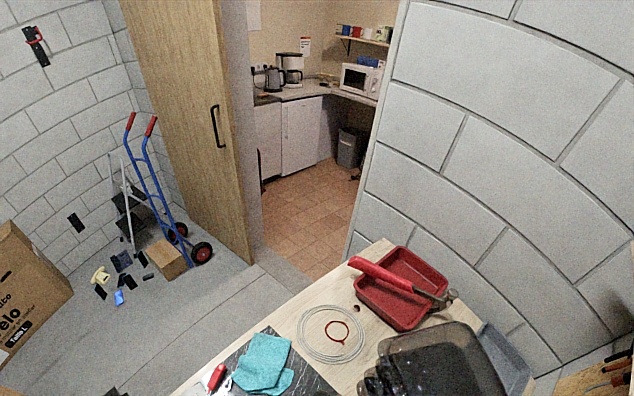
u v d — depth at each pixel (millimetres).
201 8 390
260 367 640
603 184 239
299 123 1758
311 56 1494
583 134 211
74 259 1886
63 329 1766
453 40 236
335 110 1885
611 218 265
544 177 331
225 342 1702
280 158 2022
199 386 657
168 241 1871
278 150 1924
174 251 1758
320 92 1524
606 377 357
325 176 2325
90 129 1122
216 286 1841
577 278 412
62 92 792
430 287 765
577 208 314
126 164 1560
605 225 283
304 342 703
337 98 1752
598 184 247
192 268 1902
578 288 423
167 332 1730
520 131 299
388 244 824
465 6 172
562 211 348
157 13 454
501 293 651
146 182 1833
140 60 737
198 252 1776
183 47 570
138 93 1076
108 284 1886
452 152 461
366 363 686
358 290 697
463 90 313
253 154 1206
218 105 783
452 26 214
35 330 1761
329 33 1273
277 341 691
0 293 1283
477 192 494
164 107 996
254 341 695
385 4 845
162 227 1722
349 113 1983
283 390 658
